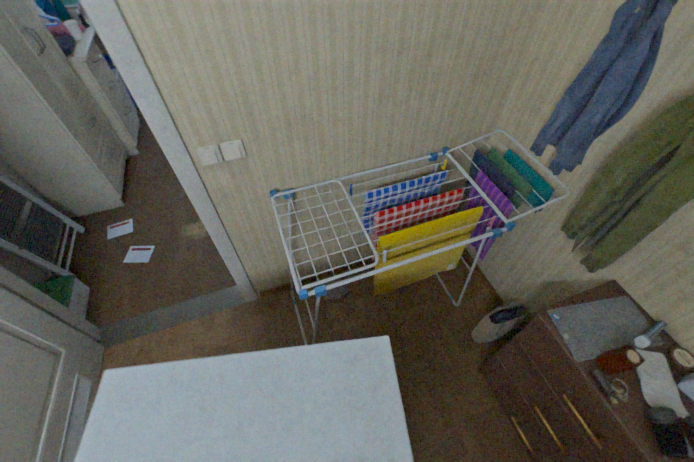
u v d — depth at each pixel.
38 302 1.547
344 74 1.190
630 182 0.988
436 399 1.744
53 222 2.158
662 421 0.941
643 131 0.928
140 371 0.793
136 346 1.915
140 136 3.197
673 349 1.103
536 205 1.466
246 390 0.767
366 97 1.295
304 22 1.015
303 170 1.460
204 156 1.218
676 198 0.894
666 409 0.953
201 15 0.909
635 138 0.949
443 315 2.043
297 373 0.791
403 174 1.726
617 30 0.922
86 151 2.221
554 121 1.206
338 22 1.050
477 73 1.403
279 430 0.717
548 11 1.269
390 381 0.780
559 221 1.481
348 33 1.087
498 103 1.584
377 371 0.795
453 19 1.182
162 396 0.758
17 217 1.923
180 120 1.103
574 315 1.199
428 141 1.607
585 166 1.294
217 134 1.187
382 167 1.569
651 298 1.188
